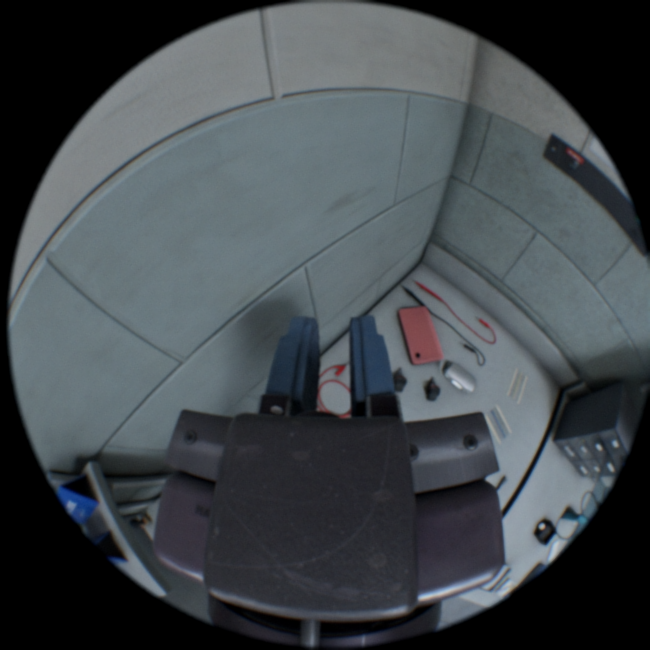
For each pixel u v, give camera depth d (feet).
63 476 0.293
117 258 0.349
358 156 0.697
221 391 1.093
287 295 1.005
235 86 0.266
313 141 0.533
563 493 0.917
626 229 0.385
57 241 0.185
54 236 0.172
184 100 0.221
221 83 0.240
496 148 0.931
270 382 0.239
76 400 0.372
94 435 0.481
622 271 0.549
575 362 1.276
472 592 0.621
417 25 0.228
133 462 0.772
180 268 0.521
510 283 1.599
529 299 1.502
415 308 1.946
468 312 1.982
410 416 1.578
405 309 1.946
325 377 1.765
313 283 1.098
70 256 0.233
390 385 0.230
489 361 1.730
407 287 2.145
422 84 0.533
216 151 0.374
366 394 0.223
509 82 0.448
